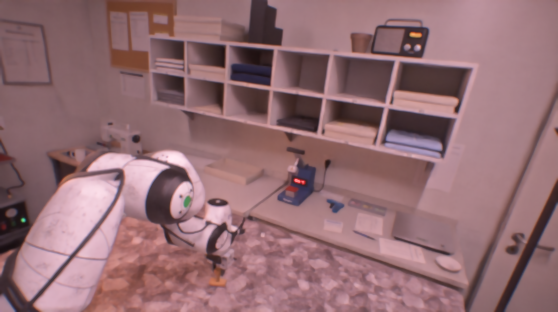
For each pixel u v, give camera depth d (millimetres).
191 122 2486
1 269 1056
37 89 2436
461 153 1687
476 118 1613
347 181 2032
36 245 389
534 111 1500
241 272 1183
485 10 1474
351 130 1538
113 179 490
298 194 1892
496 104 1559
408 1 1601
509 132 1567
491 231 1733
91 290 429
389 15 1657
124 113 2813
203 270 1169
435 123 1697
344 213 1809
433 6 1560
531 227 1423
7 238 2123
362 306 1082
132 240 1301
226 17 2087
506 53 1485
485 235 1753
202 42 1774
